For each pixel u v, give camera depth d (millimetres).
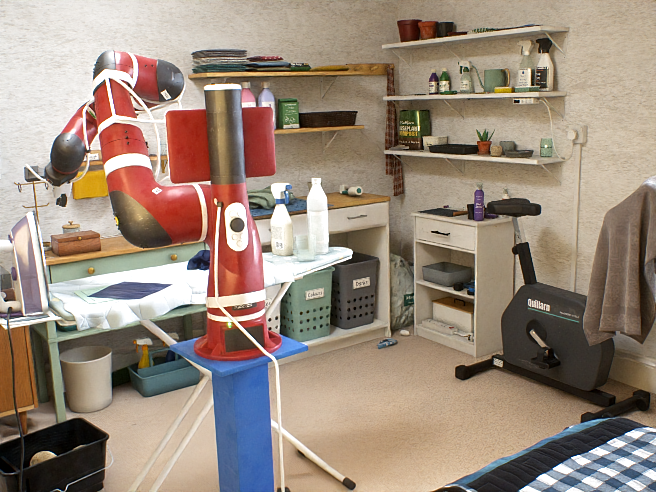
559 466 1679
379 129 4604
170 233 1615
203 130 1604
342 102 4408
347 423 3223
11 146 3374
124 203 1595
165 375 3601
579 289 3715
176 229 1618
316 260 2524
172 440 3116
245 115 1644
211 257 1661
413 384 3631
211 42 3863
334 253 2627
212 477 2800
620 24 3317
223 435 1740
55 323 3434
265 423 1740
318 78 4283
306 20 4176
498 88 3708
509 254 3993
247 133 1652
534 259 3930
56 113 3466
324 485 2715
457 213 3952
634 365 3490
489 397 3447
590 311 2953
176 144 1583
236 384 1669
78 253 3248
